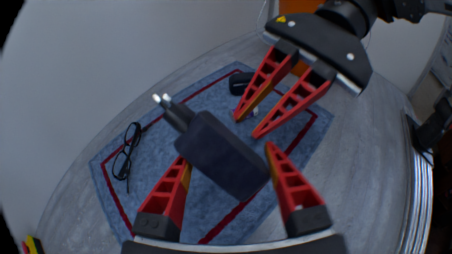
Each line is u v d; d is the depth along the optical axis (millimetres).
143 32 250
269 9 583
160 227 58
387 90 410
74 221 143
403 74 384
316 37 102
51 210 130
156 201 79
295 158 245
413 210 140
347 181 222
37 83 86
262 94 118
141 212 64
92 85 209
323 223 57
